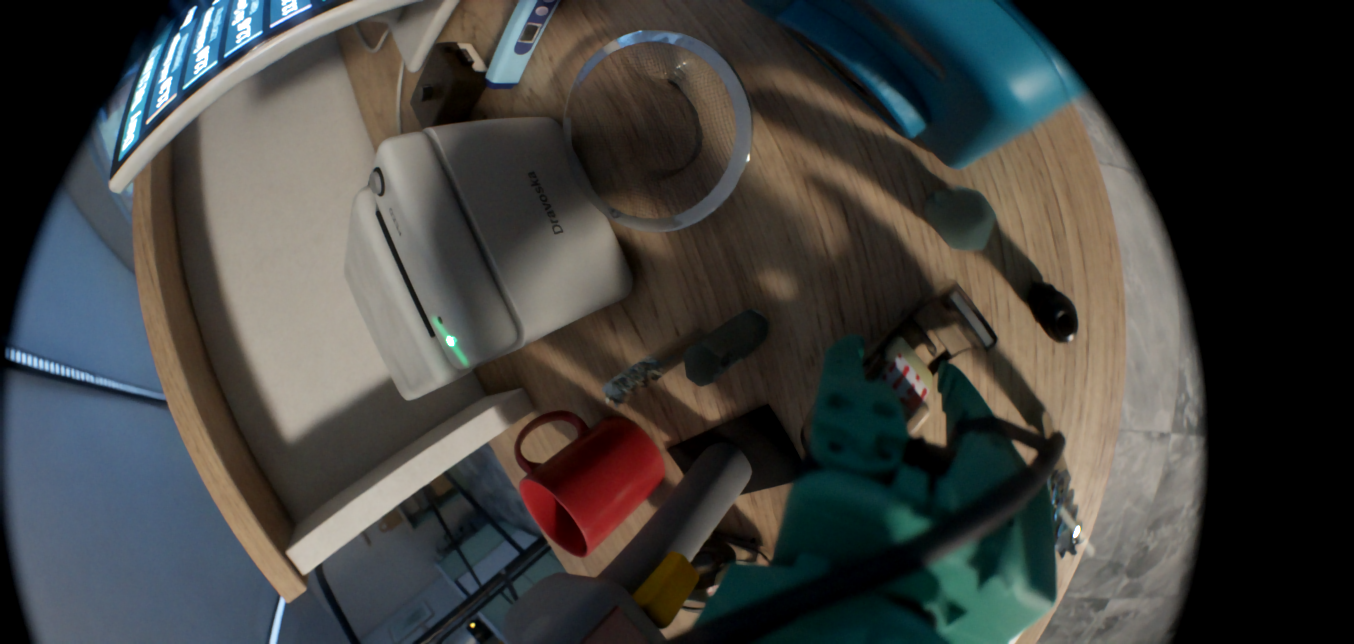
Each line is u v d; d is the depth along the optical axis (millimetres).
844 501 52
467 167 149
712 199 142
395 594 4124
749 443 238
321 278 351
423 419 454
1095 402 59
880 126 86
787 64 91
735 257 177
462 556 1600
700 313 214
